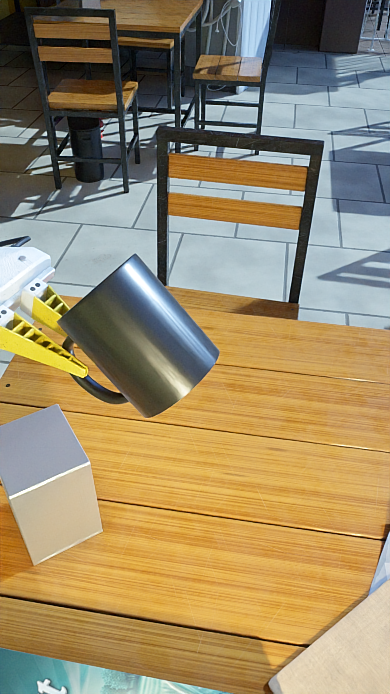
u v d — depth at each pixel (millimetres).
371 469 781
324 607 635
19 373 915
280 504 736
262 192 3015
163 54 5111
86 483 627
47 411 661
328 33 5158
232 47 4067
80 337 402
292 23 5342
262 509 730
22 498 584
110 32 2444
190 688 522
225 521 716
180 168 1390
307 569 669
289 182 1354
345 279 2401
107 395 461
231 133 1323
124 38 3718
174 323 406
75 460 608
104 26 2434
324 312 2223
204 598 641
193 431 828
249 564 673
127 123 3767
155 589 648
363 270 2455
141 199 2933
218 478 766
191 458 791
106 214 2805
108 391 465
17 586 648
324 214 2838
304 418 851
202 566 670
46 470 598
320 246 2602
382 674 579
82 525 671
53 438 631
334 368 935
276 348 971
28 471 596
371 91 4377
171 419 845
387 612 627
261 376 918
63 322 402
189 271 2429
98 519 681
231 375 919
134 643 603
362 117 3926
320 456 796
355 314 2217
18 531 701
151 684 524
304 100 4184
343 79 4607
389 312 2230
